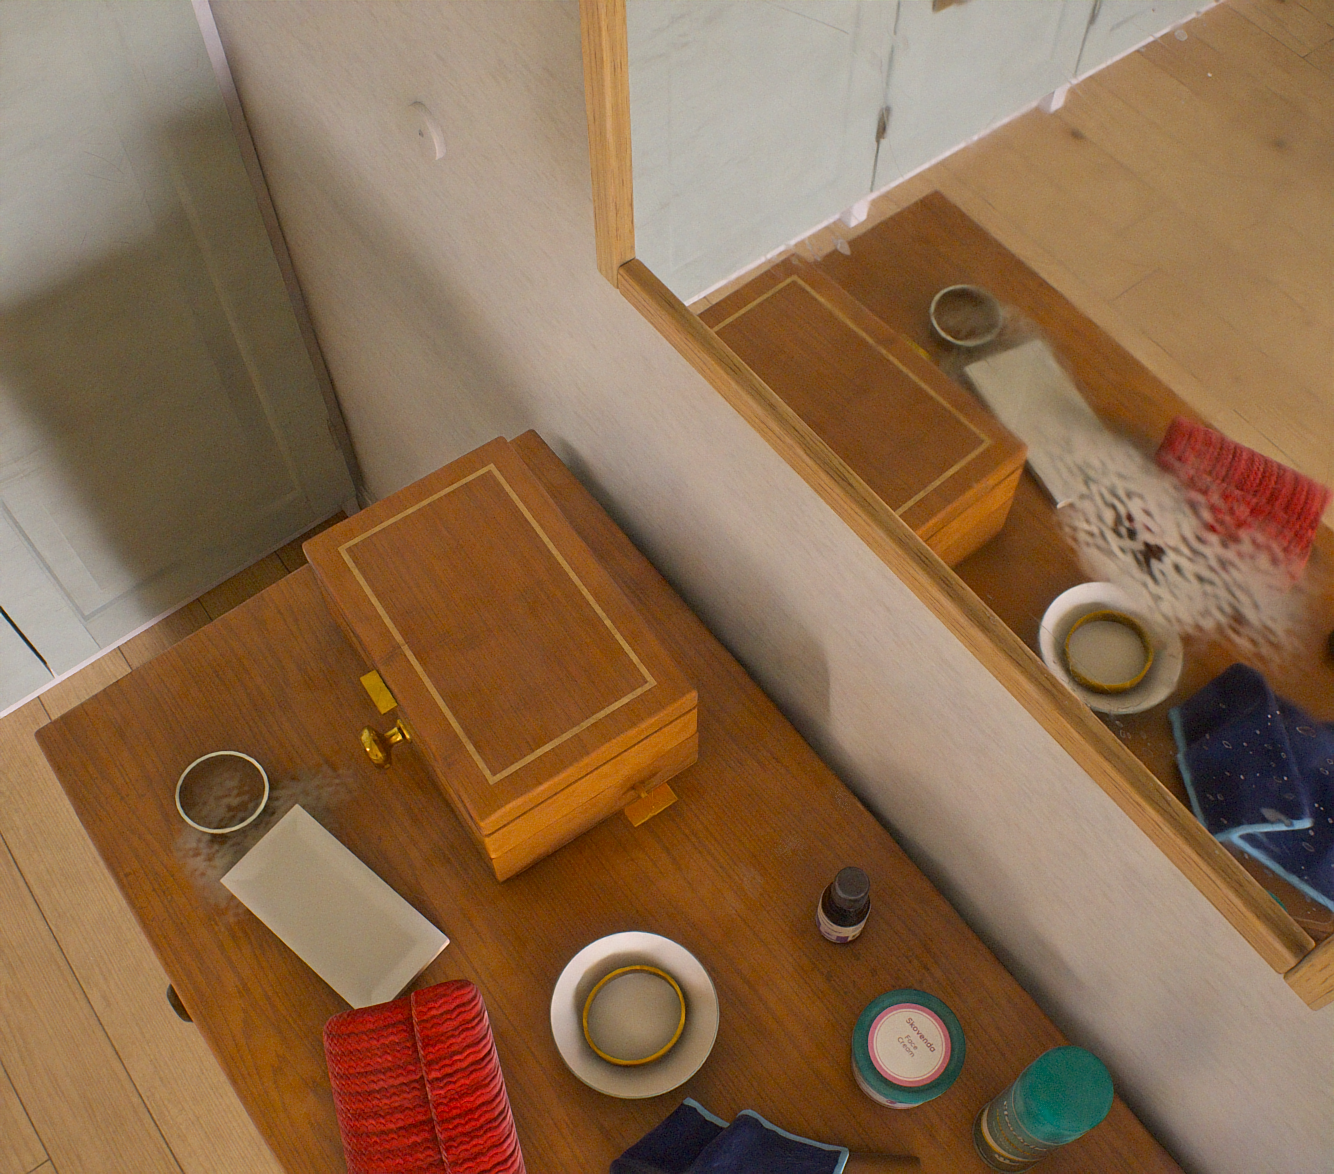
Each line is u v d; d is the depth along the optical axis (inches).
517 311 42.84
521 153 35.83
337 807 39.06
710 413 34.88
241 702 40.74
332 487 79.21
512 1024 35.96
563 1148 34.37
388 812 38.97
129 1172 65.40
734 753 39.76
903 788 37.71
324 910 37.33
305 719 40.44
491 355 47.54
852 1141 34.36
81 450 64.97
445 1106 31.62
